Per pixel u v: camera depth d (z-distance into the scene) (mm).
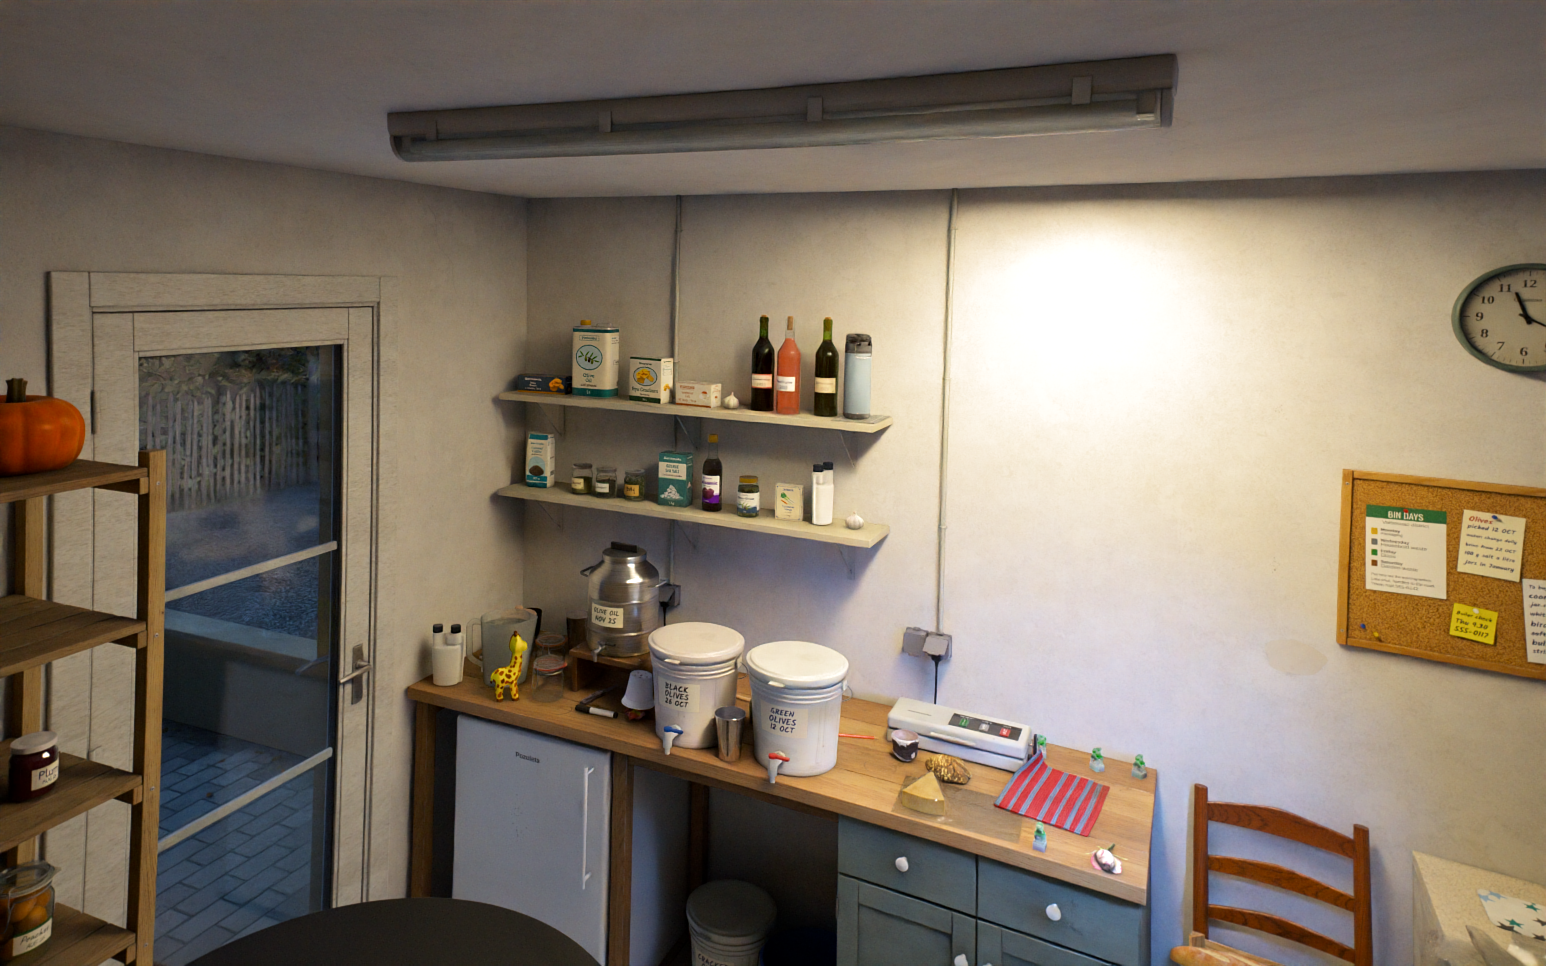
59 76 1563
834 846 3290
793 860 3357
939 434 3069
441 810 3467
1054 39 1160
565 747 3007
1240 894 2785
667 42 1194
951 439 3054
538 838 3064
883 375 3138
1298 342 2653
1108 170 2489
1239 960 2537
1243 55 1245
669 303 3466
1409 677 2594
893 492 3142
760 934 3106
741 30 1129
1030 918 2442
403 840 3311
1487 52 1247
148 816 2063
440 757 3444
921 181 2807
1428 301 2536
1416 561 2564
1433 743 2583
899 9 1035
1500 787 2535
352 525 3027
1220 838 2797
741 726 2782
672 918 3375
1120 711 2886
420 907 1914
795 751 2711
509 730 3099
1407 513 2566
